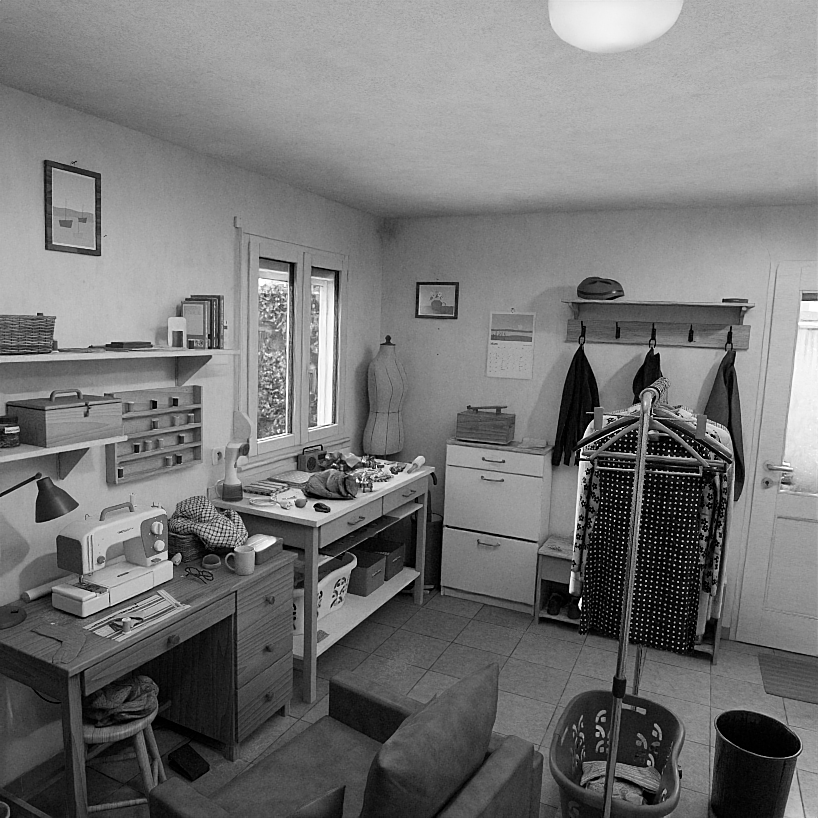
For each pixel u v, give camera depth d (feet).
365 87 6.338
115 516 7.173
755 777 6.953
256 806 5.599
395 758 4.347
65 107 7.116
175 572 8.028
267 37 5.266
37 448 6.548
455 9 4.686
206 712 8.214
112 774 7.756
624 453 6.469
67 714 5.823
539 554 12.165
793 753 7.250
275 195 10.690
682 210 11.586
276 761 6.213
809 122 6.694
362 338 13.812
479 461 12.852
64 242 7.260
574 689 10.118
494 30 4.998
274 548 8.711
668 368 11.969
